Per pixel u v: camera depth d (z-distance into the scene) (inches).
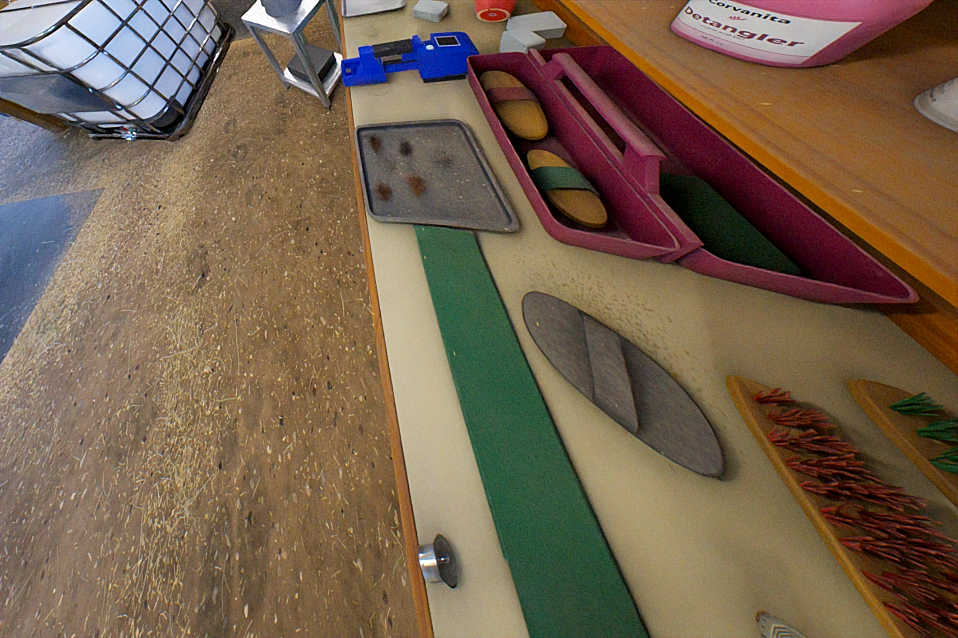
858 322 21.65
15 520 54.98
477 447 20.97
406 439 22.11
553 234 24.41
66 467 55.46
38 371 64.76
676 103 25.46
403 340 24.13
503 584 19.57
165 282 64.37
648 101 27.30
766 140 14.53
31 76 67.44
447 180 28.85
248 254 61.23
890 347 21.17
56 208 88.45
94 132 97.09
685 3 18.82
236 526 45.69
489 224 25.66
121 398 56.94
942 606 17.69
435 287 24.67
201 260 64.03
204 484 48.28
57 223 84.86
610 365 20.49
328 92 73.41
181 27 89.54
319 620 41.12
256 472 46.95
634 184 22.63
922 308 20.38
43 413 60.62
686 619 18.51
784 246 22.77
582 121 25.43
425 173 29.71
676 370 21.37
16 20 72.04
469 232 25.55
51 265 77.44
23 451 58.94
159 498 49.49
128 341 61.11
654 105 26.95
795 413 19.29
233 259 61.75
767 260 21.97
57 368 63.65
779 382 20.86
